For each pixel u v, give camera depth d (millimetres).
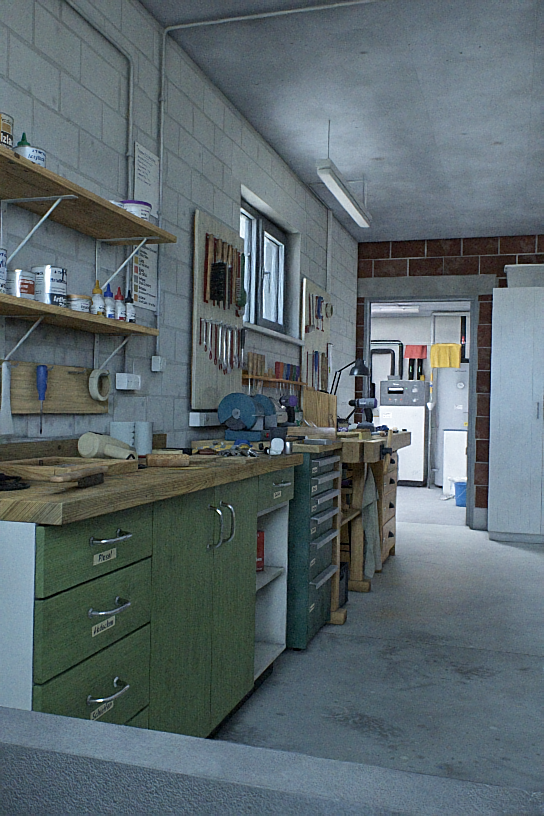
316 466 3378
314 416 4850
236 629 2415
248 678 2539
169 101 3191
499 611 4038
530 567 5194
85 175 2583
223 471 2173
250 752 451
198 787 422
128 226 2451
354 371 5253
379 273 7036
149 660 1836
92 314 2274
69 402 2477
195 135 3457
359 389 7089
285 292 5168
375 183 5221
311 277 5490
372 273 7056
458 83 3595
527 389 6119
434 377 10912
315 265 5593
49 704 1431
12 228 2212
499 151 4525
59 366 2418
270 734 2467
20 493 1523
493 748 2398
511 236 6694
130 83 2840
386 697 2803
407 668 3121
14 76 2206
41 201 2167
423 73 3495
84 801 442
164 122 3150
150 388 3080
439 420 10333
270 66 3456
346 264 6628
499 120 4042
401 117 4029
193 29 3130
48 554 1418
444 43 3205
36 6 2299
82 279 2577
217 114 3705
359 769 433
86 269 2600
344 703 2738
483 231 6555
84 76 2562
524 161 4697
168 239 2633
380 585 4575
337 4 2875
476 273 6781
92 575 1570
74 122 2510
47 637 1420
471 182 5152
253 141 4219
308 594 3294
